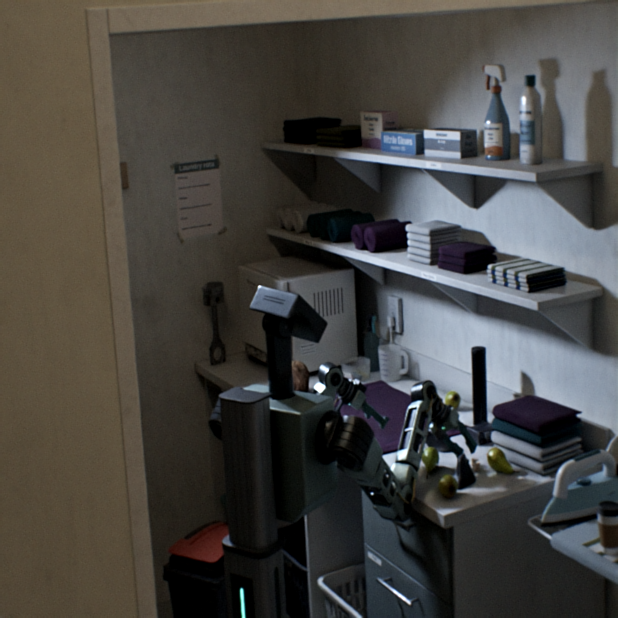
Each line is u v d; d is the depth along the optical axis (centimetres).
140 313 464.0
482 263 365.3
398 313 436.5
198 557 398.4
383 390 418.8
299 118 487.5
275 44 477.0
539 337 361.1
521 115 330.5
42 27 96.6
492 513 318.7
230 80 469.2
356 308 471.6
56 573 104.2
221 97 468.2
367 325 464.8
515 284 336.1
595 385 339.3
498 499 317.5
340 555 412.3
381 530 348.0
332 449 290.6
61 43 97.6
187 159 464.7
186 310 473.9
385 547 347.0
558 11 332.3
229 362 473.5
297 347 440.1
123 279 103.3
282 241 491.8
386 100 427.7
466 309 397.0
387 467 304.0
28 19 96.0
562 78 334.6
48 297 100.2
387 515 313.5
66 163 99.3
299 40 482.3
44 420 101.6
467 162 348.0
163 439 477.0
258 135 479.0
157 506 480.0
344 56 452.7
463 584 317.1
